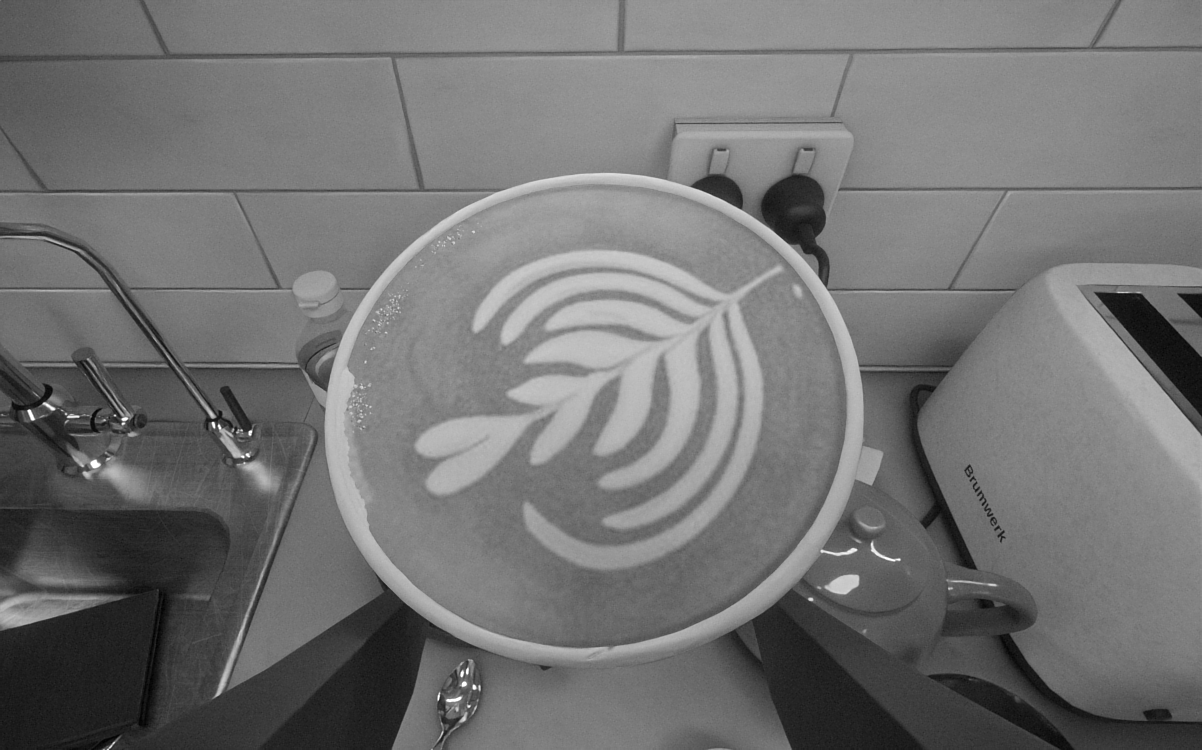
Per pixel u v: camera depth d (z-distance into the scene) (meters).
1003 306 0.455
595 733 0.408
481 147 0.454
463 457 0.100
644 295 0.109
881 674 0.081
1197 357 0.372
